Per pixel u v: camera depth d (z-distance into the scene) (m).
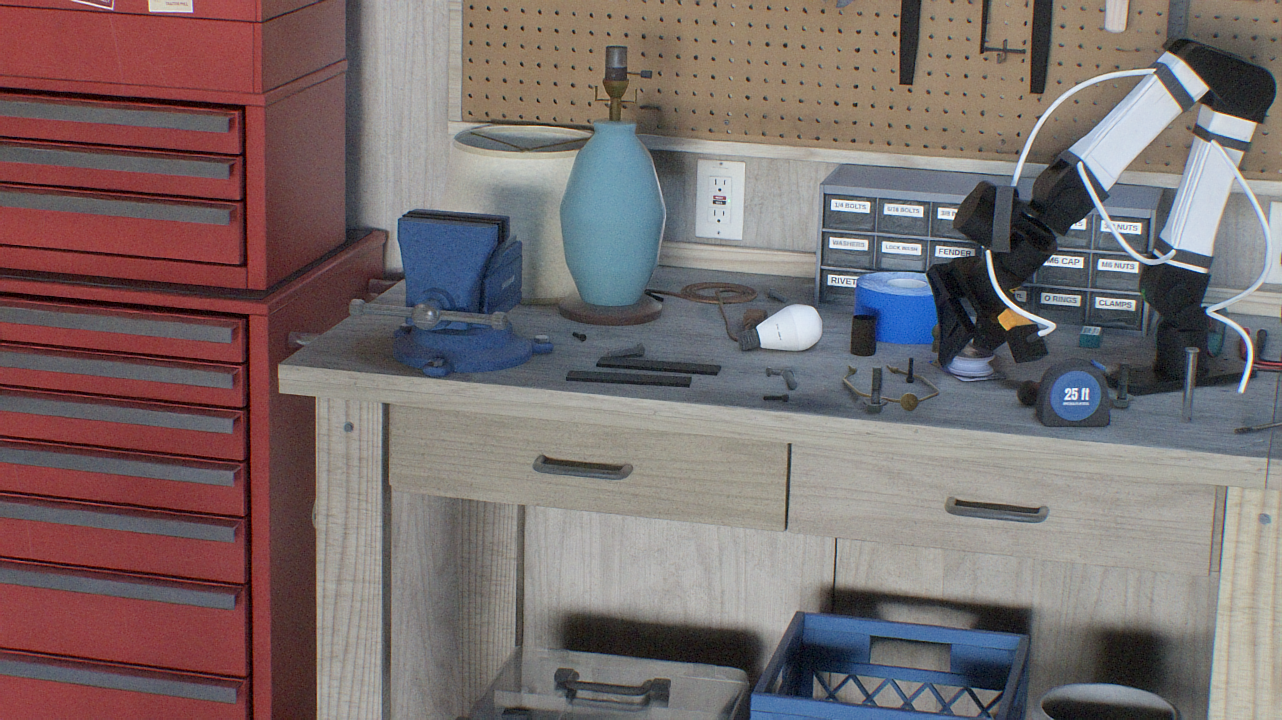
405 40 4.059
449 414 3.477
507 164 3.778
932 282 3.476
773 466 3.389
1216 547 3.301
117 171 3.725
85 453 3.768
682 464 3.417
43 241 3.778
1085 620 4.024
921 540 3.366
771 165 3.971
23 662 3.865
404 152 4.103
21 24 3.718
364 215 4.143
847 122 3.903
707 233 4.014
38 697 3.907
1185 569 3.294
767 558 4.121
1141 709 3.651
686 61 3.939
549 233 3.789
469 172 3.806
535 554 4.212
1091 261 3.699
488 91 4.022
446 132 4.079
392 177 4.117
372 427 3.508
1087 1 3.780
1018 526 3.332
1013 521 3.332
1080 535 3.315
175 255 3.735
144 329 3.690
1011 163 3.855
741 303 3.824
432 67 4.059
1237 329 3.432
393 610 4.294
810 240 3.984
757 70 3.917
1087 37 3.792
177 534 3.755
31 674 3.865
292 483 3.840
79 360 3.726
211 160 3.665
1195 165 3.406
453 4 3.996
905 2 3.799
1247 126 3.382
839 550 4.090
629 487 3.442
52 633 3.876
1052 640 4.044
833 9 3.869
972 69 3.842
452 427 3.481
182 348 3.717
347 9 4.069
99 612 3.849
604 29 3.956
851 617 3.915
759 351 3.582
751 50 3.912
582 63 3.977
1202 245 3.422
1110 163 3.381
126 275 3.781
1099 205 3.312
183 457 3.758
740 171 3.979
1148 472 3.227
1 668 3.875
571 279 3.806
